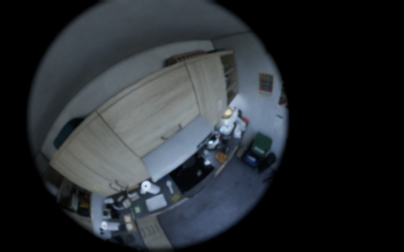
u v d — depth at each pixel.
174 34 0.425
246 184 0.682
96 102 0.596
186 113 0.578
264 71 0.342
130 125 0.451
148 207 0.703
